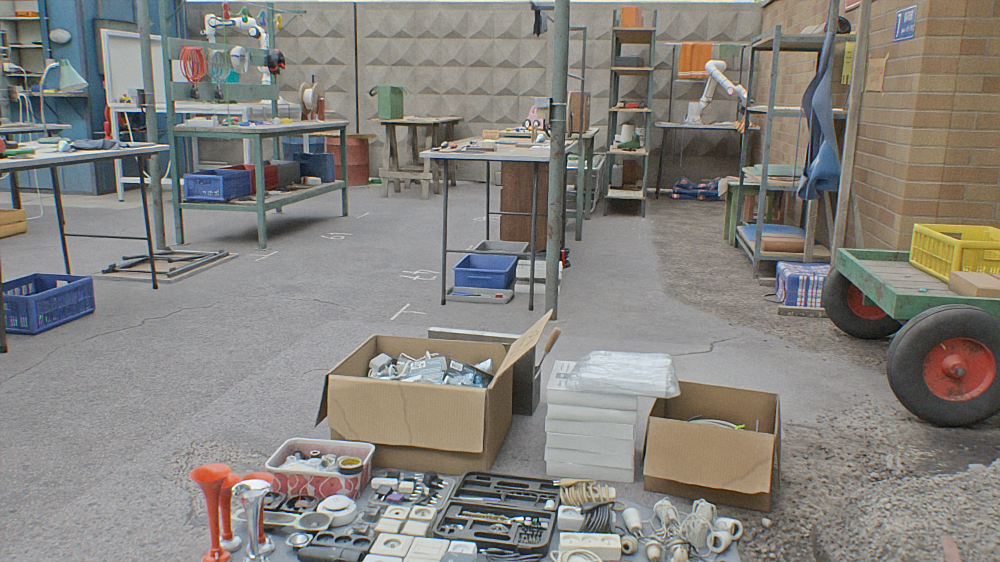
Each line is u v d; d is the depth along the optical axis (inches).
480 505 77.50
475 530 73.63
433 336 102.38
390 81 356.49
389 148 311.35
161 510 78.00
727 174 341.04
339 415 86.07
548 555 71.56
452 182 355.12
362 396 85.49
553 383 86.06
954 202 140.43
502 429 93.67
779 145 269.12
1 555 69.92
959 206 140.44
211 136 201.37
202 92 213.54
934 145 138.95
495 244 198.20
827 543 68.99
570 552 69.47
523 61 344.55
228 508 70.81
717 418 92.00
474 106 351.91
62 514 76.86
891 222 147.50
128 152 145.68
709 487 81.36
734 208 222.76
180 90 203.26
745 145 215.40
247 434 95.60
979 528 58.63
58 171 300.07
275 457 82.66
